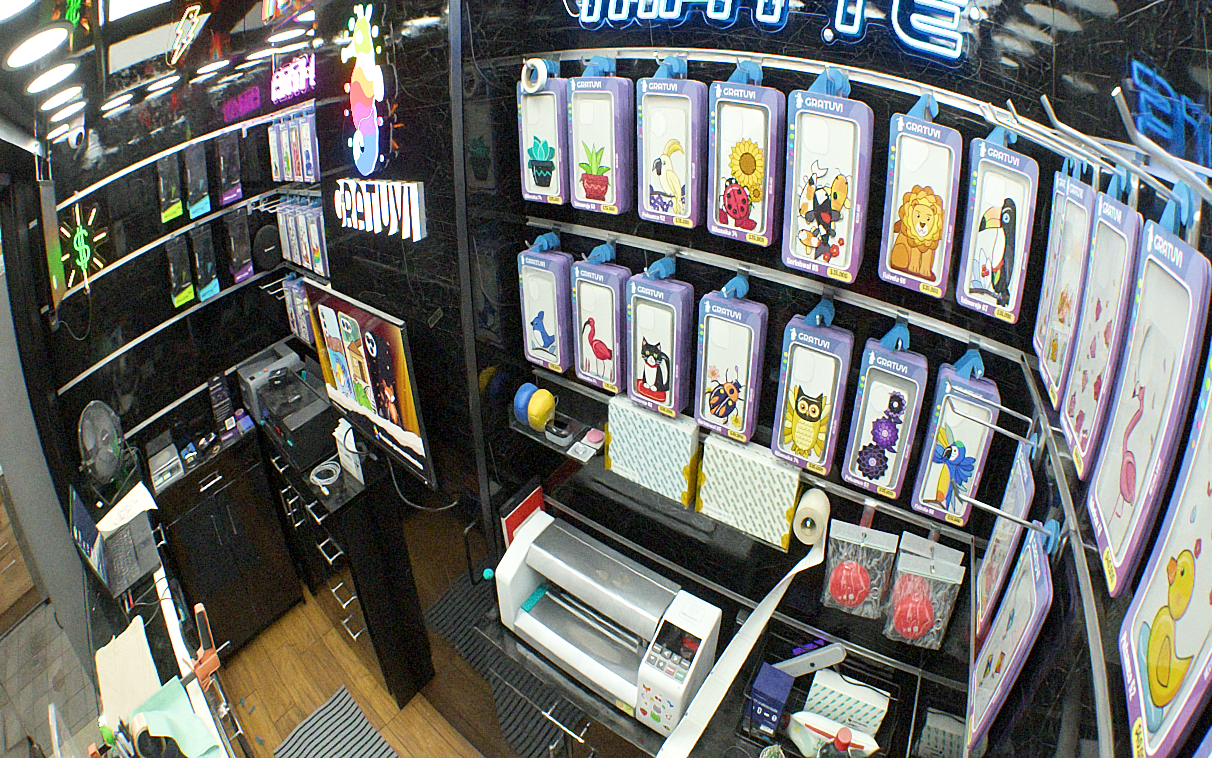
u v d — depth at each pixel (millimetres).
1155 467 167
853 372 821
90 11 379
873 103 677
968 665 559
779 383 845
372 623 1735
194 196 1555
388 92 997
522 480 1320
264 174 1932
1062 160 455
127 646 774
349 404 1345
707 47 809
